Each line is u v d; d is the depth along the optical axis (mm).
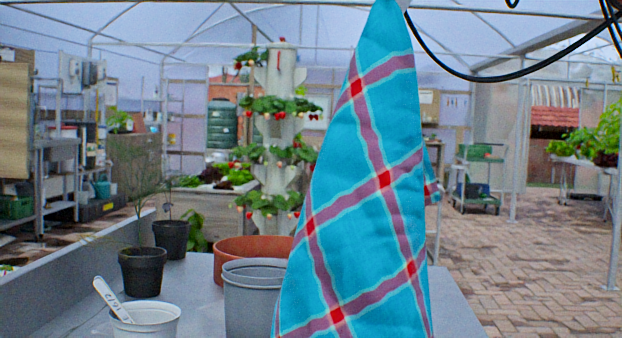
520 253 5535
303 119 3304
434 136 10079
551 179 12391
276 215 3178
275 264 950
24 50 5684
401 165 357
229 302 862
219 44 7327
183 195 4087
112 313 752
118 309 746
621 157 4239
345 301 345
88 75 6418
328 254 350
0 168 1490
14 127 1479
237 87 15309
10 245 4838
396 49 360
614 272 4307
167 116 9938
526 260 5247
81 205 6130
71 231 5580
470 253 5493
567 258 5362
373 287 344
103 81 7023
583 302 3986
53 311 919
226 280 858
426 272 376
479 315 3689
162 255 1073
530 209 8488
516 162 7244
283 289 380
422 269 367
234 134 13295
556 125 12121
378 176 350
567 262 5204
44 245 4929
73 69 6104
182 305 1041
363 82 357
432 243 5877
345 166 352
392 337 345
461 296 1171
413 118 367
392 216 350
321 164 362
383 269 346
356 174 350
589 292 4239
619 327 3466
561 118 12593
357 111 355
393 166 353
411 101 365
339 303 346
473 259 5248
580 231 6795
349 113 356
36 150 5077
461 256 5355
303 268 361
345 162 352
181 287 1149
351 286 345
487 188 8121
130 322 752
